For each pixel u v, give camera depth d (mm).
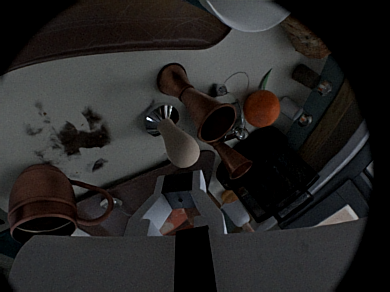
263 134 422
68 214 208
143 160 336
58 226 252
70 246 84
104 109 226
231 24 88
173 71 213
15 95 161
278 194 371
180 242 68
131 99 233
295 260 51
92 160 280
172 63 216
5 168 215
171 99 261
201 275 54
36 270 80
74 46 147
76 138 237
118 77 203
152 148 322
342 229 51
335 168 409
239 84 297
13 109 170
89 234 418
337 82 369
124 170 333
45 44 135
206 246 63
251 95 310
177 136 224
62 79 176
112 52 164
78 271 73
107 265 71
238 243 61
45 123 202
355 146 342
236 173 314
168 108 256
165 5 161
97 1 133
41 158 233
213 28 193
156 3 156
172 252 67
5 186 234
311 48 218
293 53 290
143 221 91
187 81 210
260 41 245
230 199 652
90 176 304
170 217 597
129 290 61
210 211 83
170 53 208
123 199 400
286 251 54
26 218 173
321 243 51
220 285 54
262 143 468
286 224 826
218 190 640
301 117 349
